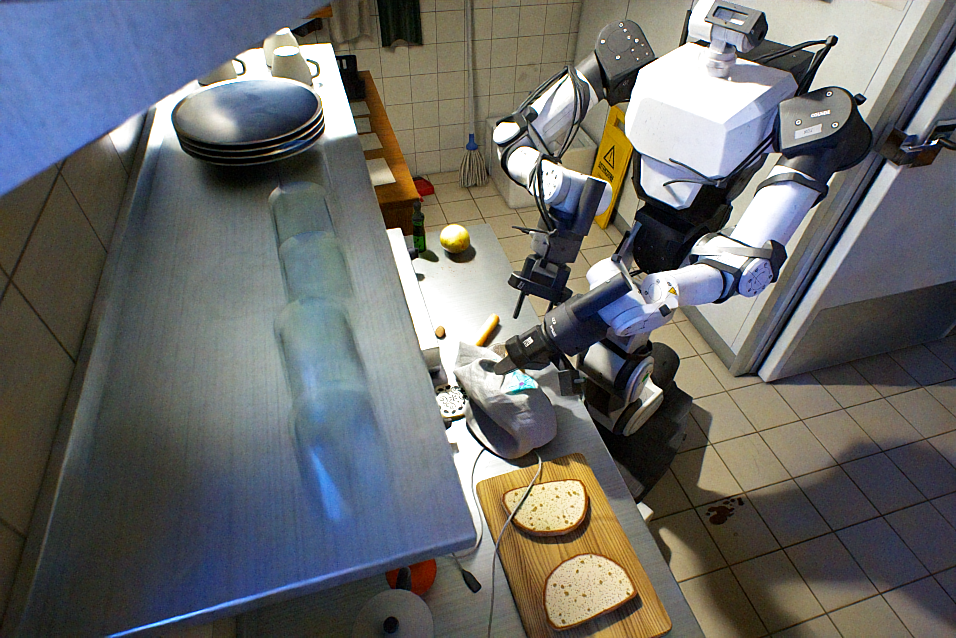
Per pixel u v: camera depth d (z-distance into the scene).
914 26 1.361
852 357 2.311
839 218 1.744
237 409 0.453
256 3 0.197
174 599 0.349
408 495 0.403
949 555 1.774
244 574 0.361
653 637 0.757
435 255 1.368
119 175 0.617
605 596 0.779
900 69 1.410
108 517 0.386
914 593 1.688
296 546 0.375
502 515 0.874
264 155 0.694
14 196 0.405
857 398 2.217
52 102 0.200
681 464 1.985
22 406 0.367
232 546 0.374
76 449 0.400
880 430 2.110
